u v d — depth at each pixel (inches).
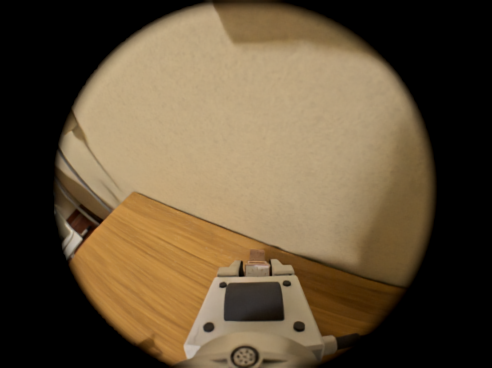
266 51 2.86
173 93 4.39
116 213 10.43
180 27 3.01
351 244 5.92
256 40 2.78
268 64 3.02
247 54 3.02
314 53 2.58
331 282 7.12
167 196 9.88
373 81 2.48
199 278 7.62
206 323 3.17
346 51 2.35
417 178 3.22
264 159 4.79
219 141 5.00
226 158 5.41
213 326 3.09
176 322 6.37
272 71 3.09
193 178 7.15
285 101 3.42
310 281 7.24
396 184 3.58
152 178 8.96
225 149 5.14
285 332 2.91
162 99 4.69
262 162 4.90
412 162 3.06
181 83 4.06
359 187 4.11
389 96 2.51
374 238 5.18
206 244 8.76
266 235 8.16
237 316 3.31
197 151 5.76
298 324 3.00
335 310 6.34
